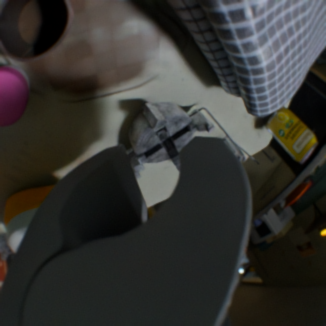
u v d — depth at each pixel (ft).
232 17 0.184
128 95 0.458
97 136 0.509
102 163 0.269
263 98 0.391
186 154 0.245
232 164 0.202
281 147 2.842
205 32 0.300
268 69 0.289
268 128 0.950
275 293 5.645
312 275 3.865
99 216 0.257
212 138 0.302
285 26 0.215
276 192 3.347
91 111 0.435
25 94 0.235
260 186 3.853
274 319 3.575
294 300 3.871
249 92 0.382
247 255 8.854
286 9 0.178
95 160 0.291
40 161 0.449
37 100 0.320
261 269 7.597
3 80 0.183
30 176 0.462
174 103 0.560
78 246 0.167
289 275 5.266
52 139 0.425
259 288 7.694
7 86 0.196
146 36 0.342
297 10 0.181
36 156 0.428
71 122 0.424
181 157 0.237
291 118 0.804
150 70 0.428
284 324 2.893
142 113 0.515
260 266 7.654
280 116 0.844
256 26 0.195
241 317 5.363
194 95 0.572
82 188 0.226
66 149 0.479
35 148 0.408
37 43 0.223
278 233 4.415
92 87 0.383
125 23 0.293
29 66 0.248
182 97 0.556
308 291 3.691
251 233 5.392
